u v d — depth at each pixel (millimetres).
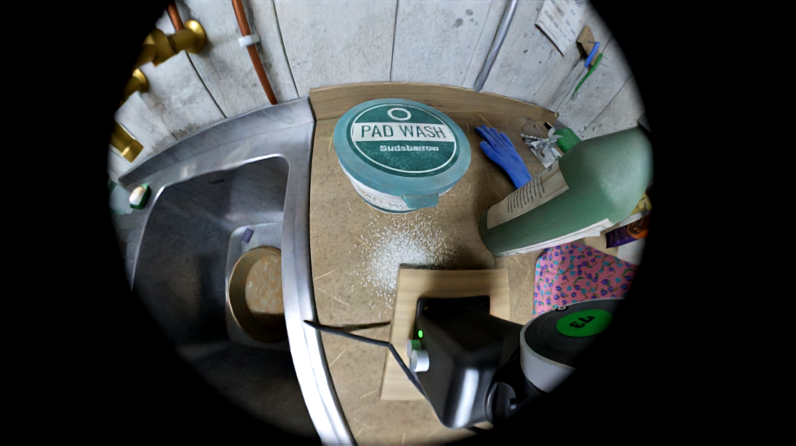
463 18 164
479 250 152
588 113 286
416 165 115
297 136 260
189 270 185
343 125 139
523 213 98
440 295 117
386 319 110
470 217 178
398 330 97
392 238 160
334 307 113
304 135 262
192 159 213
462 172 112
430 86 272
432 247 154
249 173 245
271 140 252
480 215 180
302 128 275
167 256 134
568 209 58
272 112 236
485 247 154
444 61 243
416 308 110
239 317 216
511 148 246
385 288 128
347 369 75
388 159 116
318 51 186
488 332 54
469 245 156
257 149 237
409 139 133
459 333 61
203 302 182
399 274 130
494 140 259
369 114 154
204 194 240
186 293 145
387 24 171
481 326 63
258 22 112
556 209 67
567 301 73
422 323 89
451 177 108
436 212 181
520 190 113
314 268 134
